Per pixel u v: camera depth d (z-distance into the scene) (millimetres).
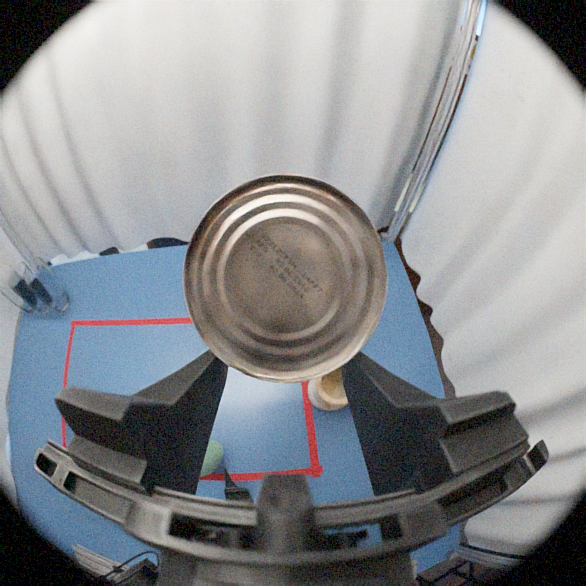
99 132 300
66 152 302
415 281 1102
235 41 239
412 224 578
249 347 93
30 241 435
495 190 287
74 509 214
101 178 379
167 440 61
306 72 305
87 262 536
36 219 405
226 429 385
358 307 94
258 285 92
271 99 344
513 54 123
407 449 60
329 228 91
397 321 520
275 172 487
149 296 504
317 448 380
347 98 357
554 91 96
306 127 397
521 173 231
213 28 210
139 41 182
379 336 499
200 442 83
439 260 475
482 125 271
